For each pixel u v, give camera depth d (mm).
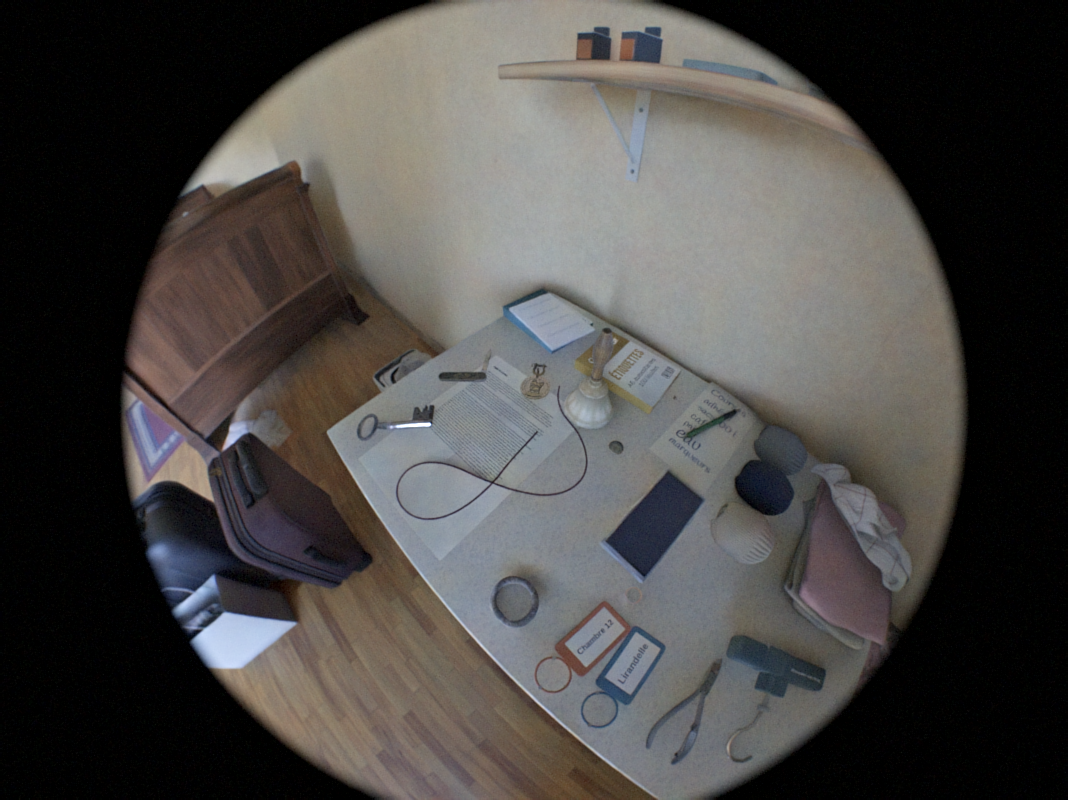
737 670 280
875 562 276
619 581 354
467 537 384
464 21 380
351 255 1845
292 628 814
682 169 372
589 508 411
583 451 463
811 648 282
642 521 389
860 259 274
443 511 403
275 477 684
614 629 317
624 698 271
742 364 496
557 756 651
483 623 323
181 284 833
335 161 1164
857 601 271
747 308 434
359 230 1456
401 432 476
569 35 318
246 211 948
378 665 786
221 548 637
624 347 567
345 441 463
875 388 337
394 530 385
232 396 1214
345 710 683
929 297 227
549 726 708
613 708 266
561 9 290
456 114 564
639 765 225
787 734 223
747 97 158
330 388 1467
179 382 954
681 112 316
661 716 258
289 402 1409
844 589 283
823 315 350
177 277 807
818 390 412
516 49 379
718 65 181
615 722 257
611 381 517
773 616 314
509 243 736
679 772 216
